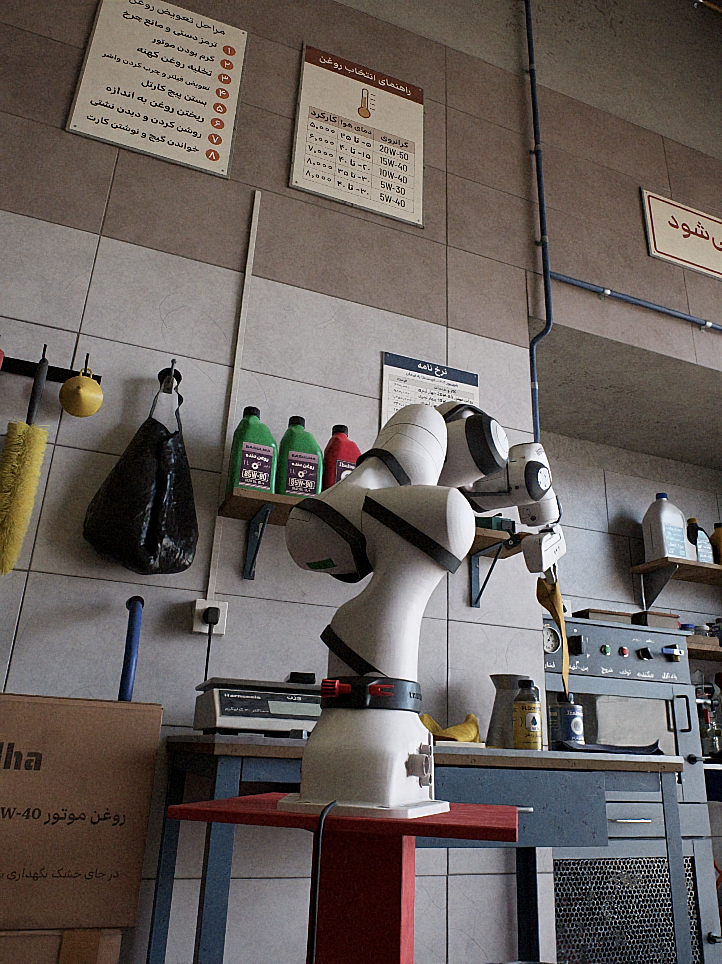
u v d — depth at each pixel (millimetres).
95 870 997
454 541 874
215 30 2183
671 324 2536
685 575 3003
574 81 2799
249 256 1961
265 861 1497
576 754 1259
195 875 1441
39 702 1037
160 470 1595
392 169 2266
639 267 2573
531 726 1531
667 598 3034
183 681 1553
